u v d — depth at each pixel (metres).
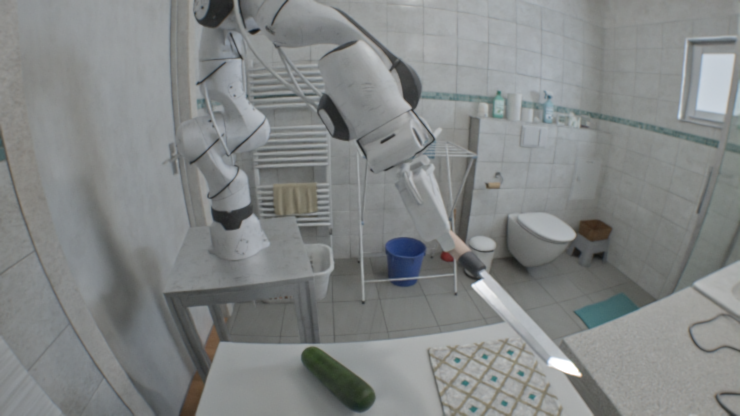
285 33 0.476
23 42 0.368
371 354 0.471
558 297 1.775
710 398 0.230
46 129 0.488
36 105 0.444
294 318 1.711
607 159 2.112
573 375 0.398
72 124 0.585
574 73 1.997
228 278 0.699
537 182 2.113
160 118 1.108
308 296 0.755
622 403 0.285
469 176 2.159
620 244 1.979
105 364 0.557
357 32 0.483
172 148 1.229
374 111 0.377
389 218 2.293
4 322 0.295
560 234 1.700
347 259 2.366
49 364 0.378
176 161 1.282
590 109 2.121
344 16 0.484
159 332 1.003
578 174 2.127
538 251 1.803
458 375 0.412
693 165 1.245
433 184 0.441
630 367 0.341
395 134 0.367
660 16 1.270
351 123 0.414
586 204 2.248
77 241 0.613
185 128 0.639
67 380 0.415
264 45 1.770
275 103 1.918
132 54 0.834
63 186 0.563
